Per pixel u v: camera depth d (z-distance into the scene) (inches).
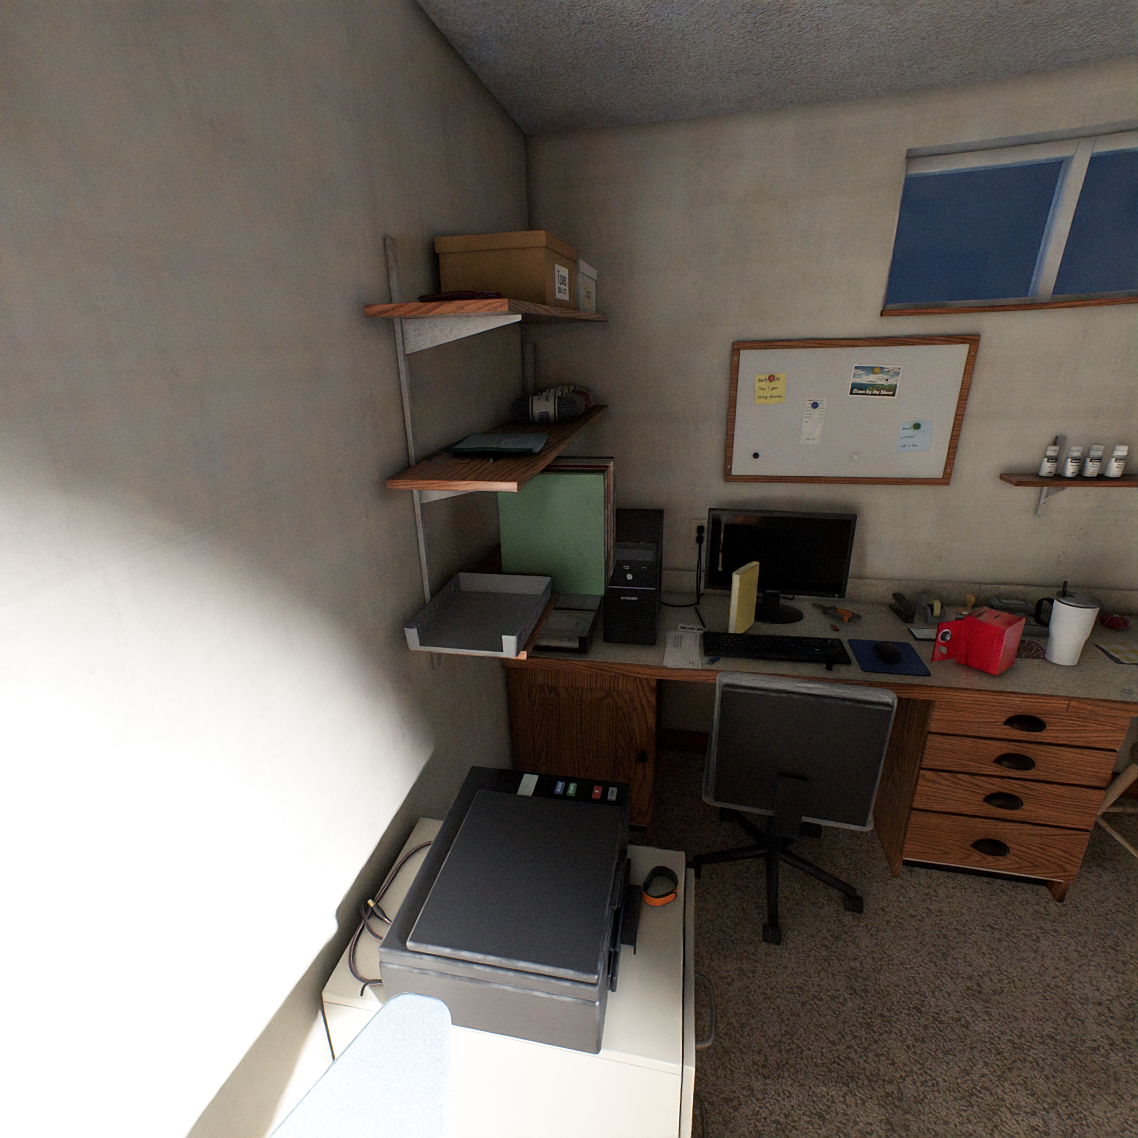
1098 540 82.17
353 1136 27.49
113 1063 25.94
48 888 22.74
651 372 85.74
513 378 78.17
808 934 73.48
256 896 33.90
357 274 41.11
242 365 31.00
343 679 41.79
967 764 72.22
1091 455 76.42
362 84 40.77
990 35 58.22
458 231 57.99
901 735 79.95
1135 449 77.75
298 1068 38.77
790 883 80.28
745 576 79.11
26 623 21.43
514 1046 37.37
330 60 37.27
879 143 71.88
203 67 28.07
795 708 60.24
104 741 24.49
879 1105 57.77
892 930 73.78
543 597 54.18
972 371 77.38
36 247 21.36
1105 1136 56.24
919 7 52.28
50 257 21.79
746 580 79.57
